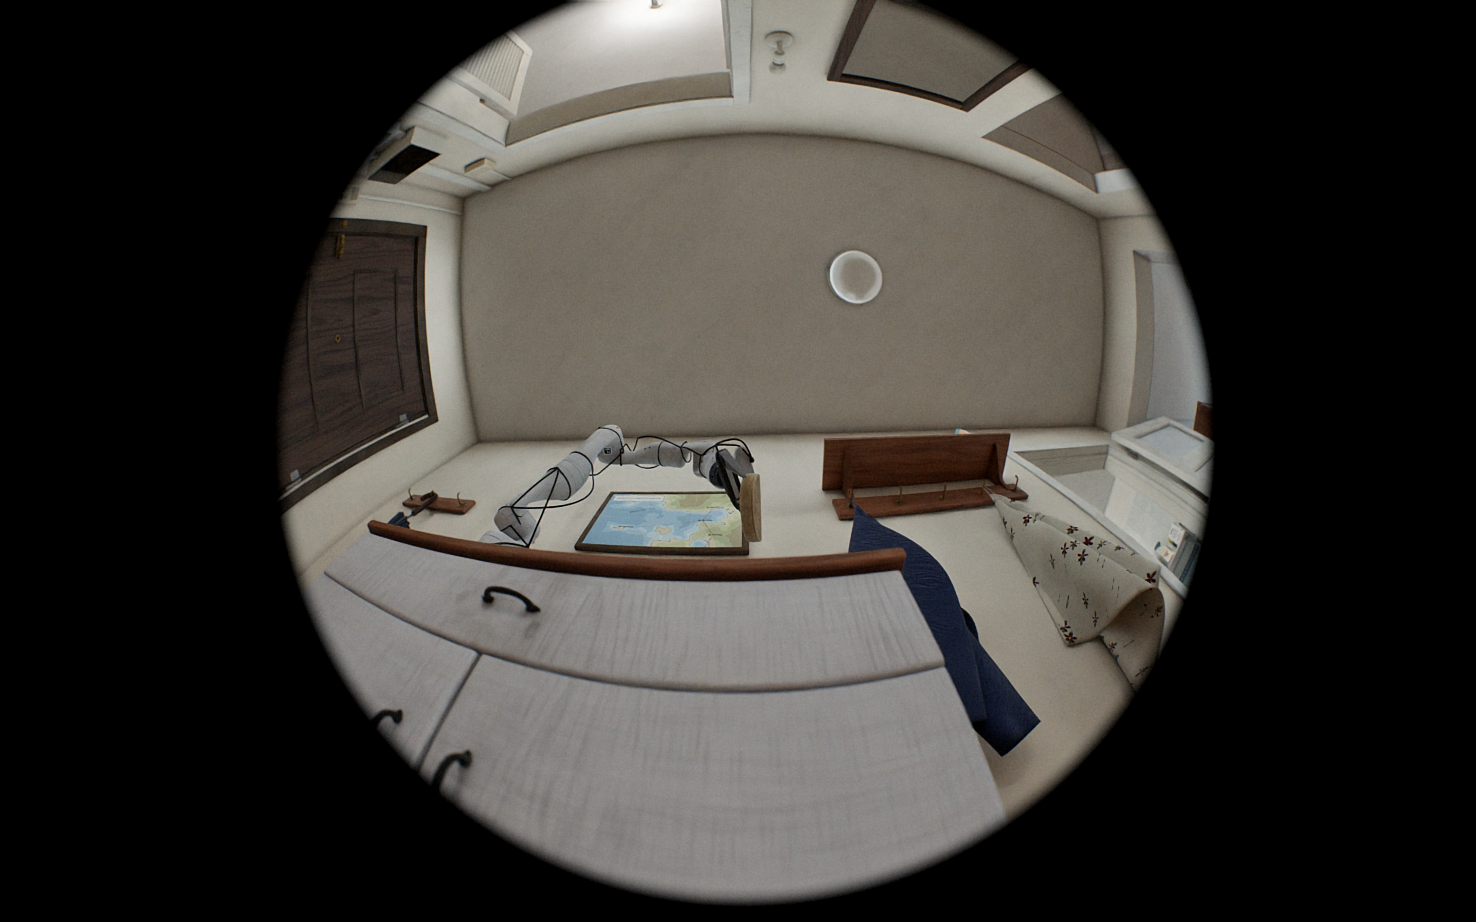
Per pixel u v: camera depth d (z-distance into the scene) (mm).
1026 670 469
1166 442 1156
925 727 192
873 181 1517
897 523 1070
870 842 109
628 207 1576
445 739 145
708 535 1042
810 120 1272
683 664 278
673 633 314
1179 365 1784
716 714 228
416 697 171
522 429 1947
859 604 341
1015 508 947
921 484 1308
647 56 1231
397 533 410
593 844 104
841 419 1919
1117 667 348
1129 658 319
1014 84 558
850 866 92
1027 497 1098
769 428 1937
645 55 1226
